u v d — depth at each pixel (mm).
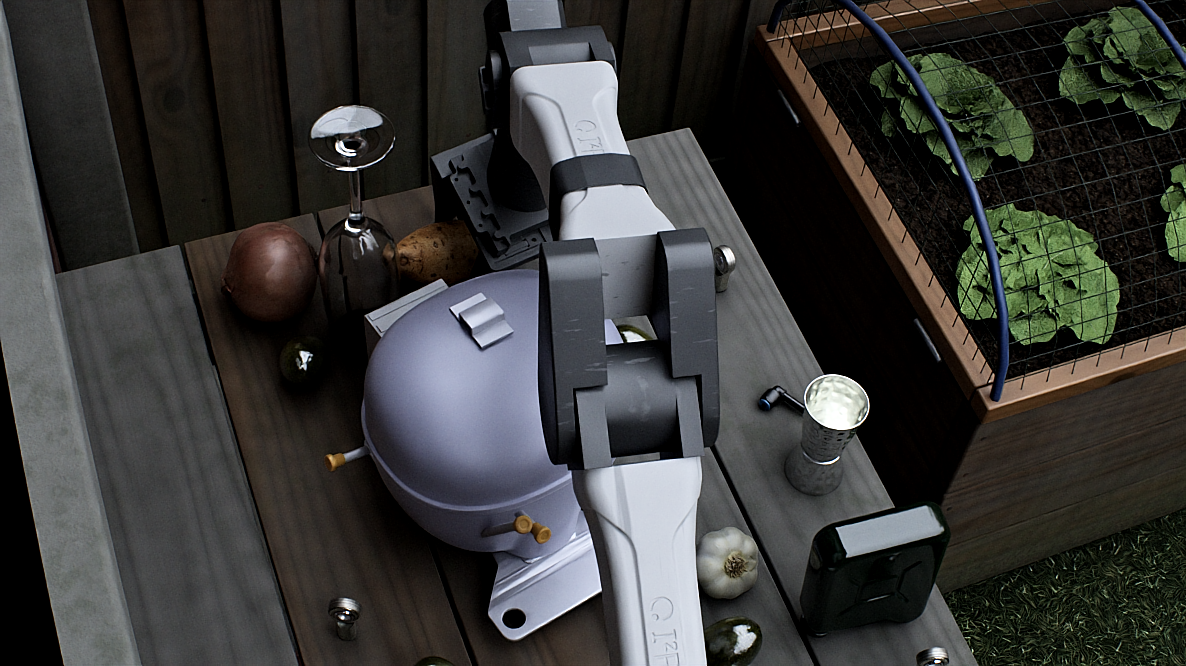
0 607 777
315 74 1922
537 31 1020
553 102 959
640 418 864
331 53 1909
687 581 864
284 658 1065
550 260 838
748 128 2126
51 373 863
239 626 1076
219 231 2081
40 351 871
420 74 1996
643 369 868
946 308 1769
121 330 1214
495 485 1010
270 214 2089
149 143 1902
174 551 1105
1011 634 2073
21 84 1714
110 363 1195
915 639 1111
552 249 844
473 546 1077
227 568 1101
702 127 2276
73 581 790
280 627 1078
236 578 1097
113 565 805
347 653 1071
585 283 839
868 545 1008
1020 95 2090
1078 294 1848
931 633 1115
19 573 790
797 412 1219
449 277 1235
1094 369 1735
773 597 1123
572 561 1114
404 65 1970
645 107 2196
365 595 1098
